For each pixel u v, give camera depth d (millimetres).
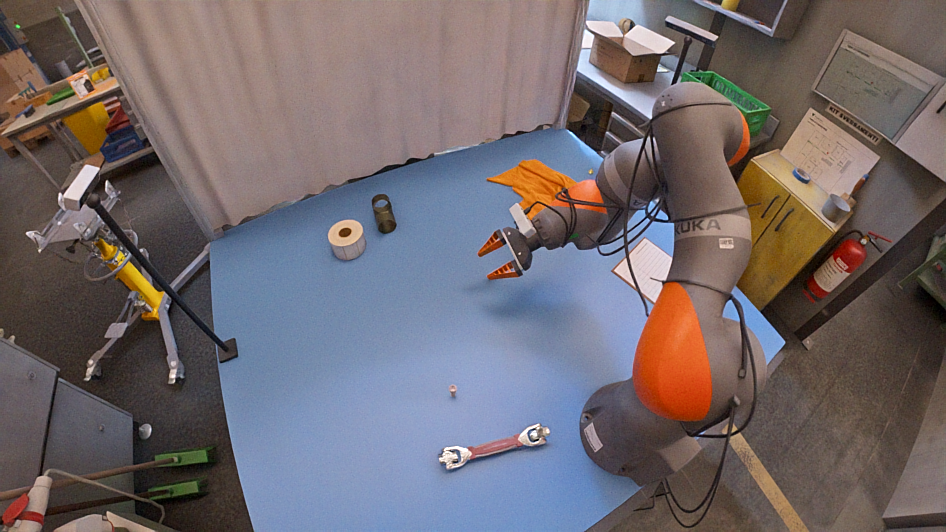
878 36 915
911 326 1788
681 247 530
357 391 837
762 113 1373
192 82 776
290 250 1103
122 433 1078
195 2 647
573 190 871
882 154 1070
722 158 485
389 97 1165
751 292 1660
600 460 728
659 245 1181
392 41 1010
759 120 1412
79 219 1126
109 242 2008
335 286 1026
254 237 1133
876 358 1632
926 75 800
